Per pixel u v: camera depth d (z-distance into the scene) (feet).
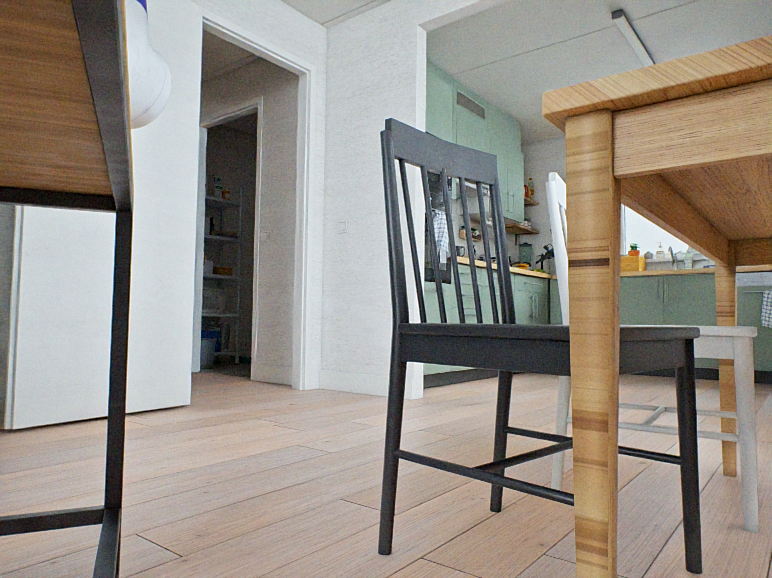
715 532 4.016
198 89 9.575
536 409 9.567
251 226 19.771
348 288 11.760
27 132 2.088
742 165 2.969
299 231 12.068
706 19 11.982
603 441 2.159
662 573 3.345
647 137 2.152
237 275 19.241
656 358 3.107
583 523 2.195
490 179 4.514
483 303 14.170
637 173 2.185
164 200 8.967
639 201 2.775
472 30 12.561
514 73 14.708
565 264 4.932
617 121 2.225
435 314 12.369
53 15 1.273
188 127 9.386
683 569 3.404
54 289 7.507
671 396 11.513
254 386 12.288
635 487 5.092
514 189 17.589
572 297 2.254
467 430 7.649
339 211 12.037
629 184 2.631
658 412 5.186
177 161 9.189
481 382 13.688
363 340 11.431
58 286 7.551
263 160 13.714
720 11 11.669
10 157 2.422
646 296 15.942
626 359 2.842
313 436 7.126
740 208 4.067
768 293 13.976
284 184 13.188
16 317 7.162
